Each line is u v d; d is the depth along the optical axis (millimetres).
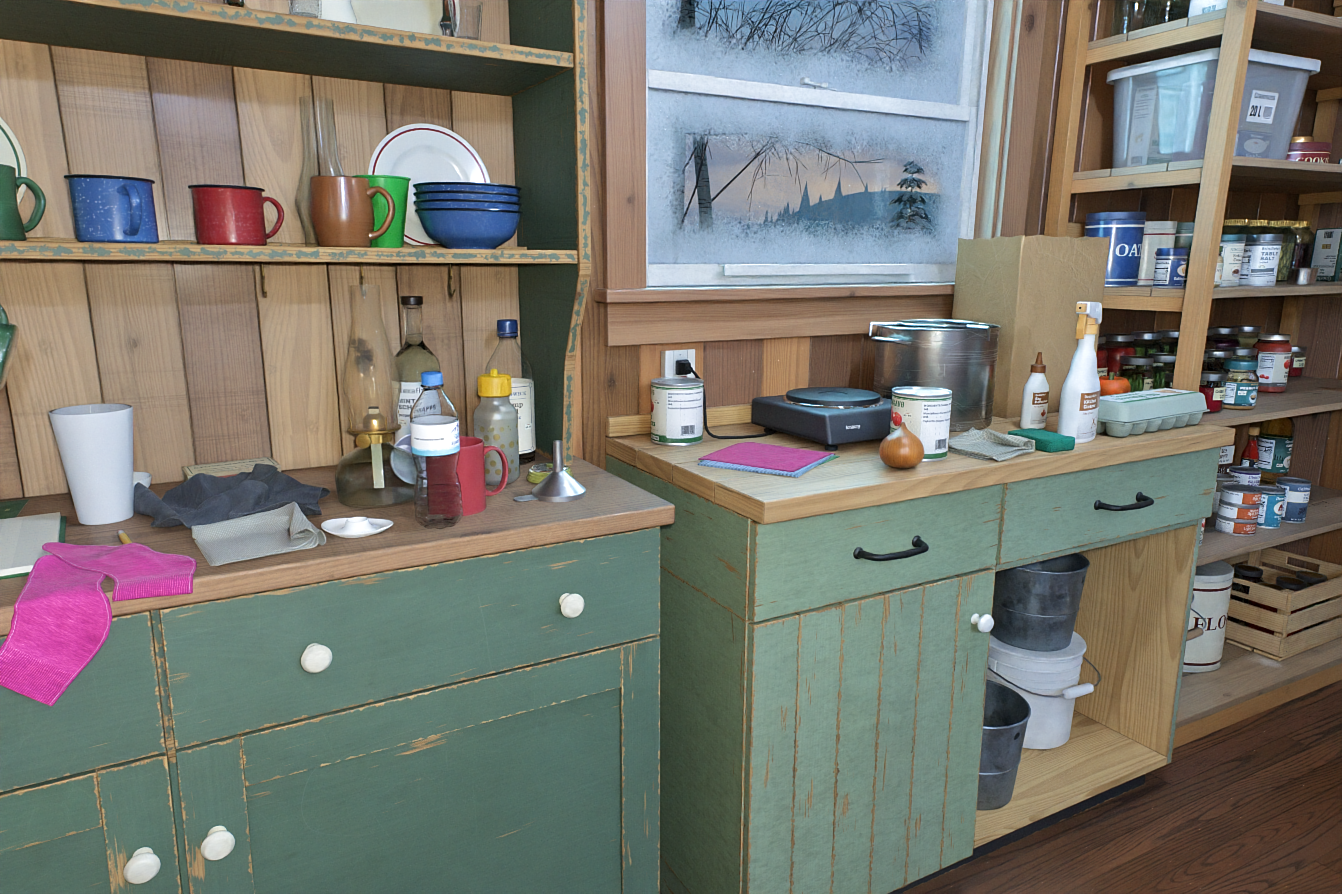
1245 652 2588
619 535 1222
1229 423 2059
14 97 1188
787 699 1383
